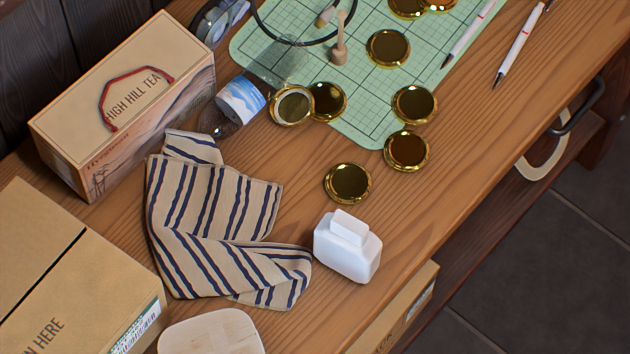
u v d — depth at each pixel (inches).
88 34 65.47
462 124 67.10
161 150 65.83
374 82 67.83
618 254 98.32
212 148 65.38
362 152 66.42
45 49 63.17
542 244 98.55
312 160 66.22
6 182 65.56
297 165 66.10
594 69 68.56
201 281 62.98
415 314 87.64
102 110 62.47
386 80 67.88
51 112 62.69
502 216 91.25
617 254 98.31
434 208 65.27
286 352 62.31
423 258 64.36
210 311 63.06
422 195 65.54
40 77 64.48
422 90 67.25
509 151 66.53
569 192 100.23
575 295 97.02
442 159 66.32
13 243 58.66
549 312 96.48
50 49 63.54
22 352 56.73
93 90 63.17
